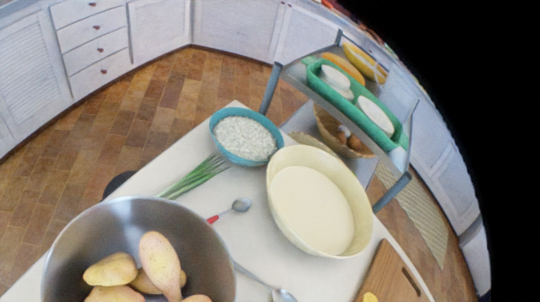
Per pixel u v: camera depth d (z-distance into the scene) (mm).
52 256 445
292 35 1228
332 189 490
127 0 1041
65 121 1591
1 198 1494
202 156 576
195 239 468
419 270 1238
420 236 1284
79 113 1599
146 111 1568
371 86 516
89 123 1571
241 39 1476
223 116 546
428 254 1252
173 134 1514
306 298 496
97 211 460
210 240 445
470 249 1005
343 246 463
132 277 432
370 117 415
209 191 555
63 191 1469
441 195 1200
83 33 1124
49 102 1411
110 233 499
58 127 1583
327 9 702
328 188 491
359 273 498
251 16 1218
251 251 523
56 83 1332
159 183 566
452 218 1185
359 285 493
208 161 545
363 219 447
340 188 486
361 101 428
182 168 571
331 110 468
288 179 499
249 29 1349
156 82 1634
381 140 423
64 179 1487
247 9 1160
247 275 503
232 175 561
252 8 1131
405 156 446
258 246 524
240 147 526
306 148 469
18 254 1407
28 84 1216
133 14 1164
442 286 1192
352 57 472
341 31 472
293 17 1039
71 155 1522
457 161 696
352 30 769
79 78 1399
